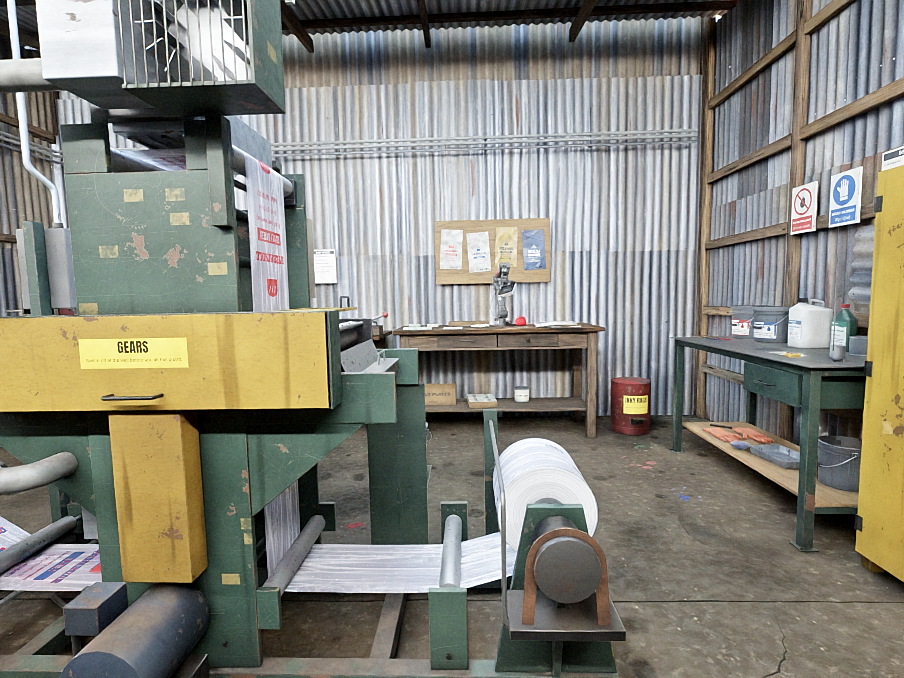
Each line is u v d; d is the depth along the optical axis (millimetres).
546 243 4221
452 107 4224
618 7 3752
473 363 4430
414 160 4259
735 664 1457
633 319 4328
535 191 4245
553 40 4171
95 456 1272
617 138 4048
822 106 2841
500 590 1845
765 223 3369
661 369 4364
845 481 2180
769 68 3323
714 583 1861
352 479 3000
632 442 3620
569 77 4201
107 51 988
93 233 1217
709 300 4181
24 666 1333
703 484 2811
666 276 4275
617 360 4375
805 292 3003
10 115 3967
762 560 2012
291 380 1131
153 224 1209
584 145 4065
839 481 2195
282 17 3477
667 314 4303
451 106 4221
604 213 4249
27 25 3874
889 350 1779
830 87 2766
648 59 4167
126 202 1206
